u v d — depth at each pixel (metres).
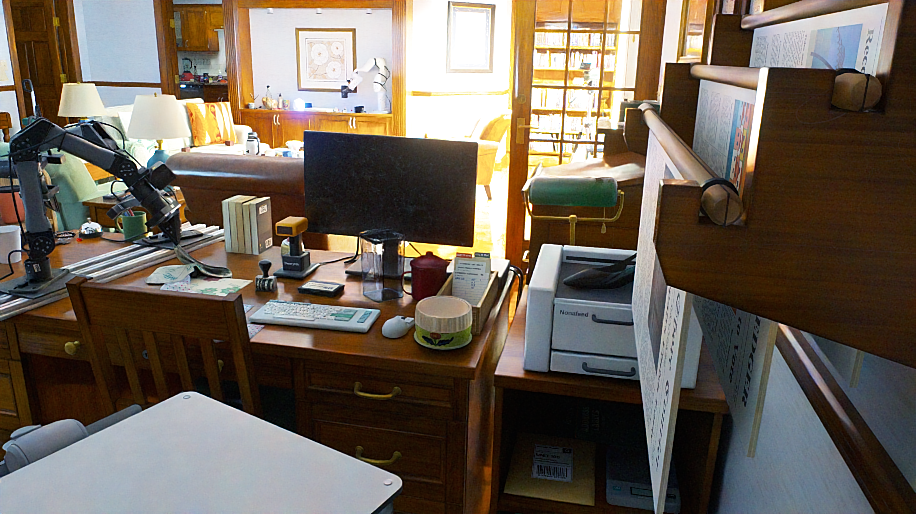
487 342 1.617
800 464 0.975
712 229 0.427
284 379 1.599
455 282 1.813
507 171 8.534
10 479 0.857
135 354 1.675
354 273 2.030
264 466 0.903
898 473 0.670
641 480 1.598
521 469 1.654
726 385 0.663
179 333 1.464
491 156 6.695
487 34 7.975
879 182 0.398
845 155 0.398
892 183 0.397
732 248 0.428
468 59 7.917
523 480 1.611
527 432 1.858
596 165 2.437
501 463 1.574
